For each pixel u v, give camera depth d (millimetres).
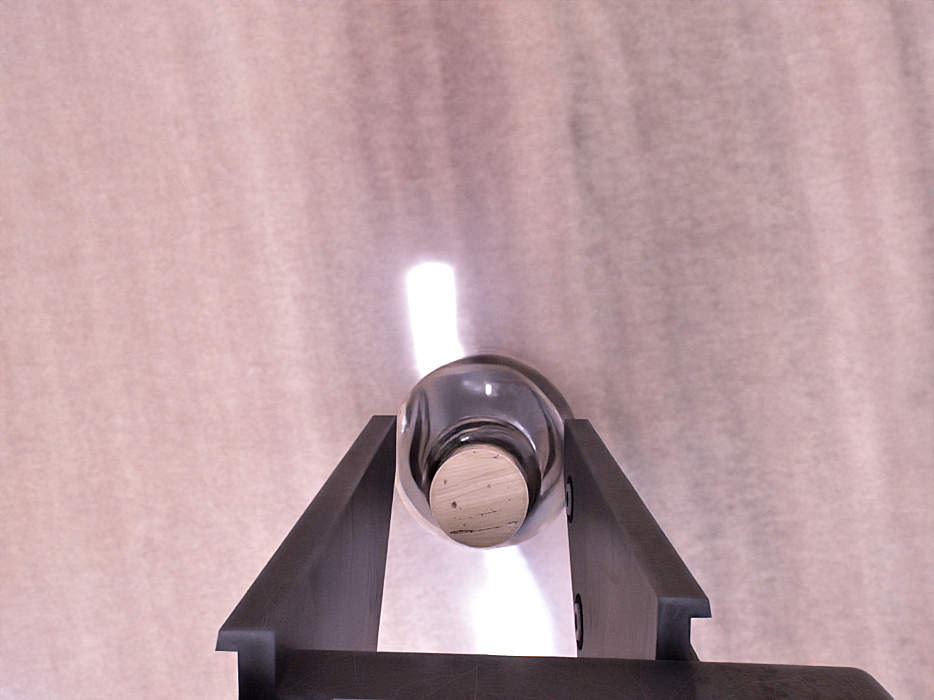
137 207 212
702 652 207
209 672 215
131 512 215
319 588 72
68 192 213
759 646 206
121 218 213
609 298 205
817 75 200
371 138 208
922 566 203
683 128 203
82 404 215
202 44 210
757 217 202
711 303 204
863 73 200
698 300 204
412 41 206
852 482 203
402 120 207
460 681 59
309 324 210
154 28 210
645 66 203
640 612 70
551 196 205
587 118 204
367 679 60
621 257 205
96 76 212
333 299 210
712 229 203
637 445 206
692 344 204
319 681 59
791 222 202
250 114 210
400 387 209
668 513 206
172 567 215
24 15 213
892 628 203
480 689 58
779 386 203
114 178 212
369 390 210
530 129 205
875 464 202
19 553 217
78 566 216
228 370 212
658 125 203
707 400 205
